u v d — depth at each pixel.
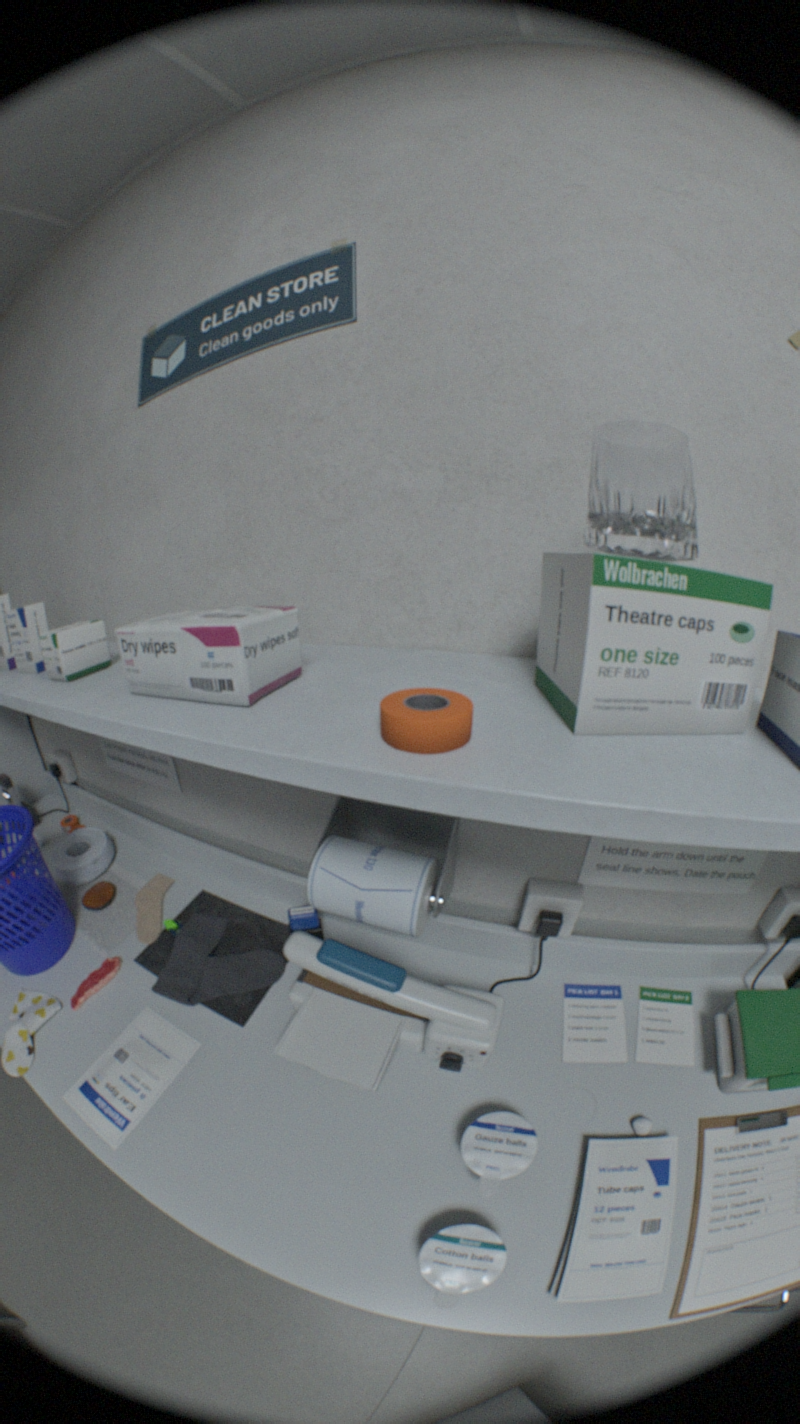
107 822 0.952
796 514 0.261
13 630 0.491
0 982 0.442
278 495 0.475
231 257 0.329
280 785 0.665
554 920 0.500
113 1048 0.408
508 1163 0.266
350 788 0.234
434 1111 0.374
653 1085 0.341
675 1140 0.237
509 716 0.289
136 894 0.734
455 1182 0.273
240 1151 0.303
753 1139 0.187
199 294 0.370
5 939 0.439
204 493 0.509
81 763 0.950
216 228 0.301
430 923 0.630
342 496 0.449
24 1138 0.491
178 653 0.314
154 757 0.772
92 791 0.983
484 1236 0.180
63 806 1.024
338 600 0.504
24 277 0.381
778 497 0.265
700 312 0.206
